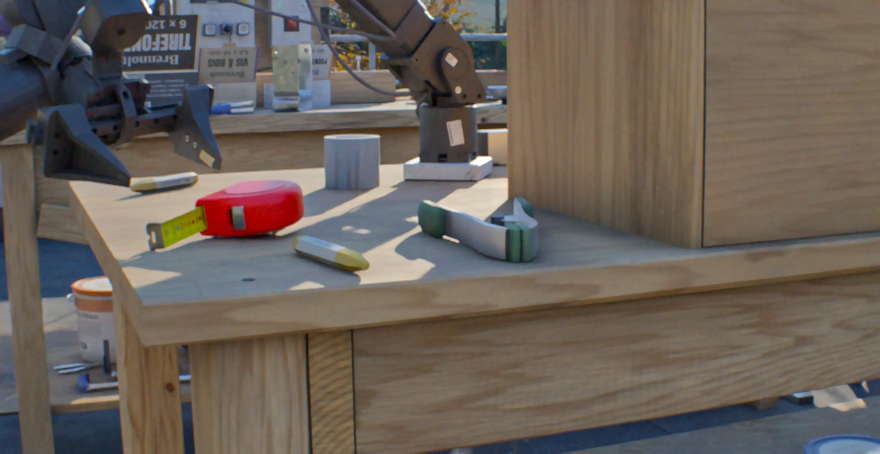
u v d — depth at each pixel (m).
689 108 0.782
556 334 0.766
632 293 0.757
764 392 0.840
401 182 1.202
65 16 0.944
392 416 0.729
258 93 2.816
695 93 0.780
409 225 0.912
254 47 2.622
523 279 0.726
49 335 3.974
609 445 2.859
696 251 0.786
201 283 0.690
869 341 0.875
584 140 0.924
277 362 0.693
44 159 0.880
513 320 0.753
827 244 0.817
